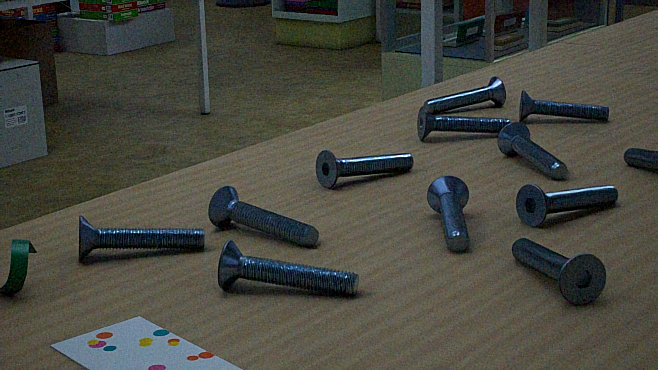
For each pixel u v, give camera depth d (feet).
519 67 3.523
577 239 2.007
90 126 15.745
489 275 1.854
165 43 22.238
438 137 2.721
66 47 21.677
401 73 12.745
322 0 21.619
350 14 21.016
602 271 1.729
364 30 21.505
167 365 1.557
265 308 1.747
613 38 3.981
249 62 20.052
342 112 16.150
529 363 1.539
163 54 21.062
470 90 2.991
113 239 1.961
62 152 14.432
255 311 1.737
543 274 1.851
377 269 1.893
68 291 1.835
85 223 1.950
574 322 1.665
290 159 2.567
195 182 2.411
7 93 13.726
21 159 14.035
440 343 1.608
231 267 1.798
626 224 2.078
